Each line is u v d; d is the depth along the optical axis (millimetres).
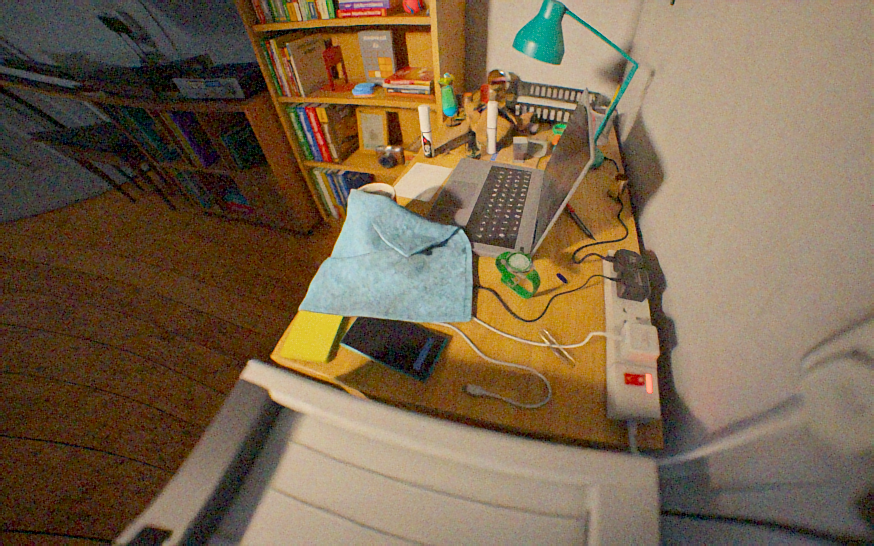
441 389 378
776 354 227
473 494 232
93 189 1679
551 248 568
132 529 168
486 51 1082
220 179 1449
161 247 1413
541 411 367
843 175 184
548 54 599
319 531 198
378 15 807
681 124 507
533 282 439
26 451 780
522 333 443
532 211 618
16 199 1467
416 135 1380
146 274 1275
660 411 371
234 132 1133
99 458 768
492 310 467
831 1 206
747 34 314
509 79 1053
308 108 1082
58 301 1130
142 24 1147
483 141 839
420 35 1036
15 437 806
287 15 824
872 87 169
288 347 385
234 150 1165
